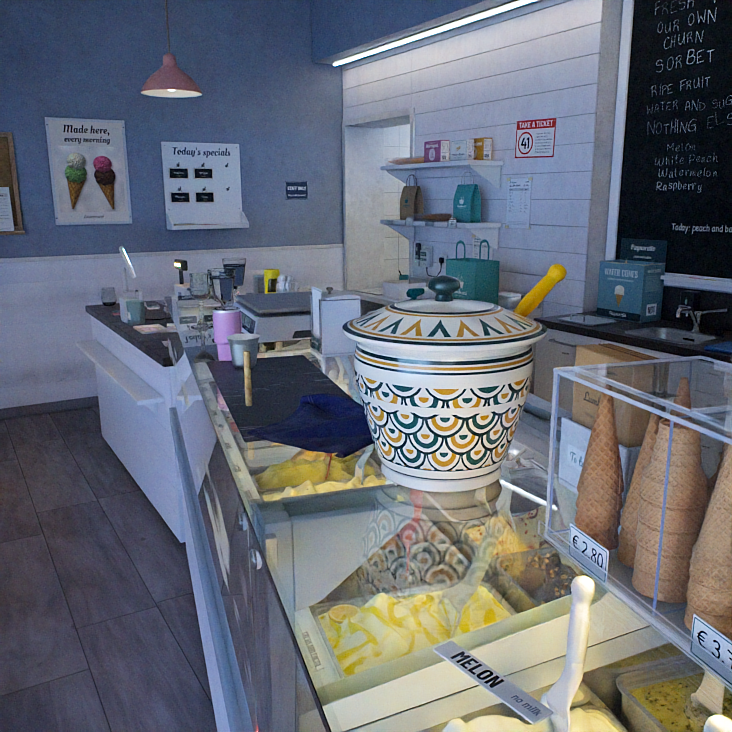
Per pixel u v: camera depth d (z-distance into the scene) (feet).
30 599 9.627
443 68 16.295
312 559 3.077
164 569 10.381
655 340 10.929
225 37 18.372
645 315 12.459
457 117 16.083
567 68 13.222
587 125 12.987
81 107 17.041
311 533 3.049
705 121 11.588
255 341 5.449
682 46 11.773
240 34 18.544
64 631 8.911
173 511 10.818
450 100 16.221
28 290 17.229
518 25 14.145
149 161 18.044
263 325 6.230
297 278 20.671
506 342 2.902
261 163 19.494
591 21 12.633
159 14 17.491
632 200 12.975
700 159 11.743
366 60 18.960
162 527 11.703
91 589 9.863
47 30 16.385
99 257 17.857
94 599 9.617
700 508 2.198
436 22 15.205
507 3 13.664
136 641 8.700
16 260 16.951
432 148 15.669
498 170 15.030
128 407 12.738
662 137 12.294
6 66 16.126
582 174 13.223
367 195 21.104
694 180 11.880
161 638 8.756
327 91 20.030
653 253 12.629
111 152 17.540
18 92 16.340
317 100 19.936
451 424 3.011
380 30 16.639
